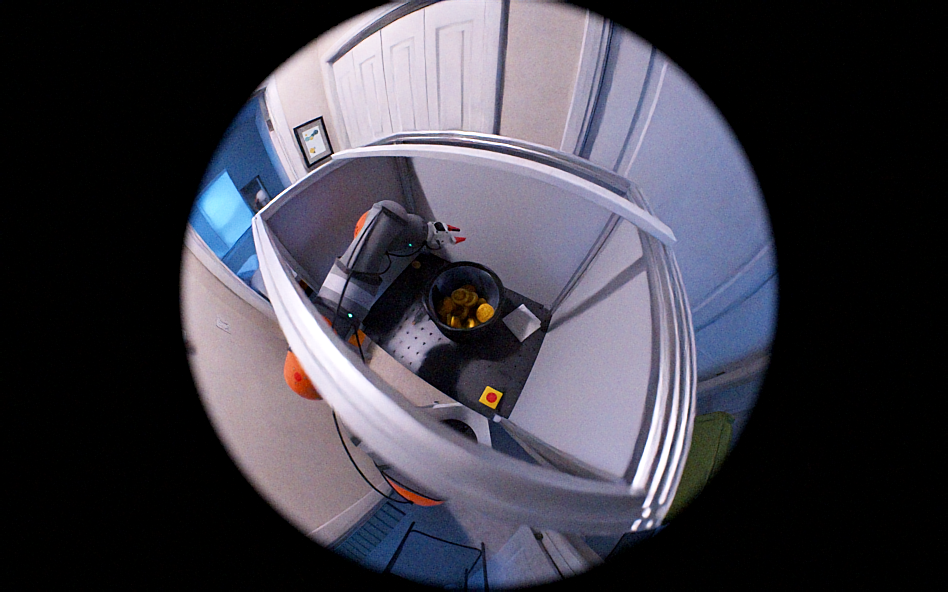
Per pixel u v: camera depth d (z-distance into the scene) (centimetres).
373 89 42.5
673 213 31.9
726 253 23.0
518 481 5.5
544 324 84.4
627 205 17.5
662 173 27.2
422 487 25.7
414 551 41.3
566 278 68.8
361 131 66.6
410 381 134.9
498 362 74.2
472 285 79.5
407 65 31.5
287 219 32.1
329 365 8.6
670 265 14.7
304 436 40.5
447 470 6.2
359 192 52.3
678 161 21.5
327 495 22.3
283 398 47.9
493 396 59.6
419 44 23.2
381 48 23.8
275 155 51.7
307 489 18.4
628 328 21.7
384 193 63.0
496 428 117.3
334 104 49.0
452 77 34.0
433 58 28.3
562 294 72.6
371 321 81.4
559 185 20.3
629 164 32.3
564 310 67.8
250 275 125.5
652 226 16.3
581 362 32.5
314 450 38.3
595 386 22.9
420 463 5.9
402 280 95.6
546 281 76.3
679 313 10.7
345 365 8.2
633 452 8.9
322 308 28.0
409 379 135.7
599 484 5.8
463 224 75.5
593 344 31.2
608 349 24.8
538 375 58.0
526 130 39.9
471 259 91.9
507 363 74.0
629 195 29.7
